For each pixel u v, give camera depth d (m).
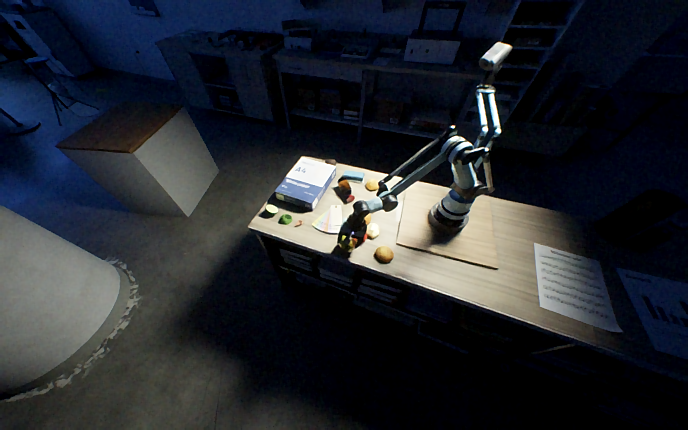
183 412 1.367
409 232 0.998
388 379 1.432
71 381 1.485
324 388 1.412
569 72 2.273
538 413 1.330
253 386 1.429
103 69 4.690
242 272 1.905
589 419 1.315
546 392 1.308
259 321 1.661
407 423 1.309
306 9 2.643
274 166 2.768
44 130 3.405
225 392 1.416
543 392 1.386
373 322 1.635
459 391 1.391
